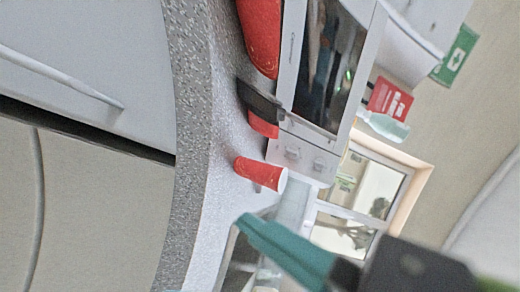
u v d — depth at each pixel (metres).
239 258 0.757
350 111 0.386
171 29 0.186
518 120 0.981
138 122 0.219
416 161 0.965
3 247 0.249
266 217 0.730
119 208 0.250
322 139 0.390
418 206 1.033
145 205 0.253
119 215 0.253
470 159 1.000
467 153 0.984
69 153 0.230
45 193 0.238
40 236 0.252
